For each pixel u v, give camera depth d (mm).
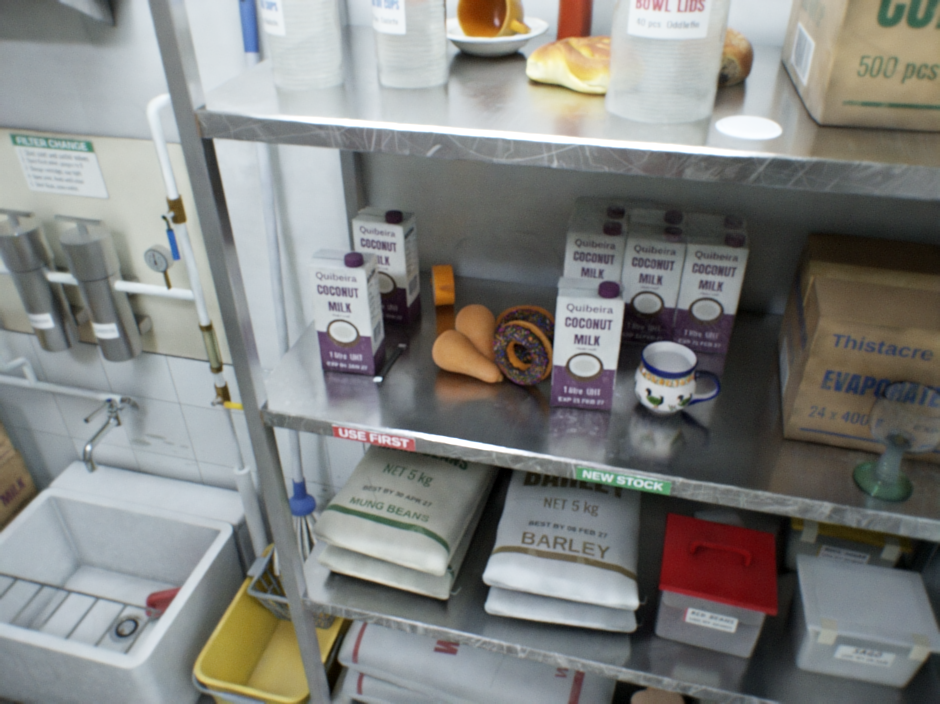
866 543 1361
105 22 1377
